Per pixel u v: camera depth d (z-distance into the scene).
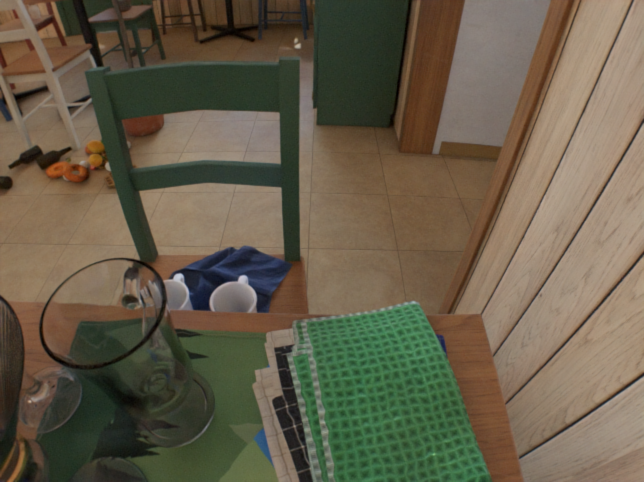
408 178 1.797
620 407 0.450
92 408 0.296
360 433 0.274
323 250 1.459
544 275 0.668
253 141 1.978
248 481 0.268
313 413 0.286
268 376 0.328
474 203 1.694
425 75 1.640
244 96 0.598
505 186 0.830
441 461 0.259
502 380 0.811
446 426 0.279
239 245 1.461
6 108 2.143
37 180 1.729
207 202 1.629
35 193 1.656
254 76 0.572
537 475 0.629
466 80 1.662
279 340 0.355
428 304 1.304
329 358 0.320
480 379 0.334
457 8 1.414
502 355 0.822
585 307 0.544
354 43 1.774
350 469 0.255
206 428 0.294
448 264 1.433
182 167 0.672
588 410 0.516
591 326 0.527
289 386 0.315
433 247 1.492
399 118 1.991
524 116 0.709
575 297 0.571
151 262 0.787
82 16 1.992
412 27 1.647
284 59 0.552
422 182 1.781
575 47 0.547
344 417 0.282
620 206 0.471
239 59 2.865
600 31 0.485
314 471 0.256
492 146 1.912
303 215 1.589
